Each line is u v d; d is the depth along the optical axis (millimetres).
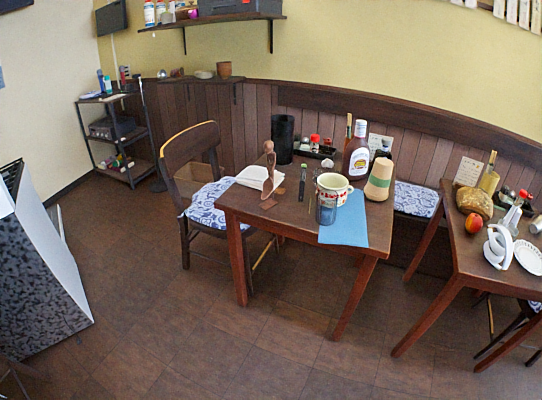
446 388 826
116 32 1853
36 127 1729
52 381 810
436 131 1269
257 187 959
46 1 1316
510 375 751
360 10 1121
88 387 845
